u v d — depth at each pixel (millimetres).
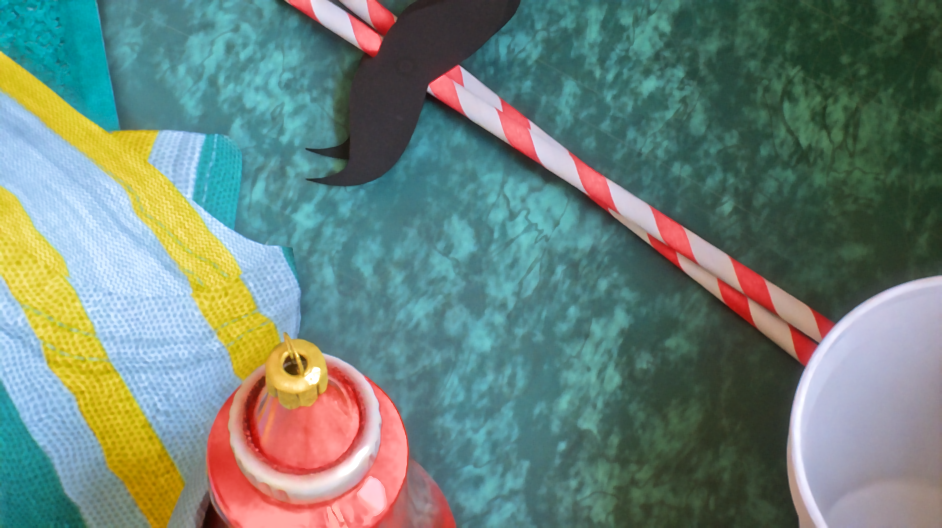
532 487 625
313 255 654
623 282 651
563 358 641
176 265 640
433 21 669
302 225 658
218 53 682
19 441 618
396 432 525
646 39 686
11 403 619
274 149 668
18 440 618
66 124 655
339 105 675
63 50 677
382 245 655
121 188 642
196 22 686
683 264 649
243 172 665
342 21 673
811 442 562
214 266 642
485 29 667
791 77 681
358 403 507
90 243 631
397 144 659
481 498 623
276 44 683
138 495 615
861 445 600
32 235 623
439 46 667
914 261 655
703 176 666
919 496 619
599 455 629
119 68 679
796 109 676
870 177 667
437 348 642
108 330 628
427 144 669
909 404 591
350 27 672
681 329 645
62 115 657
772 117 675
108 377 626
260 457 501
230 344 632
